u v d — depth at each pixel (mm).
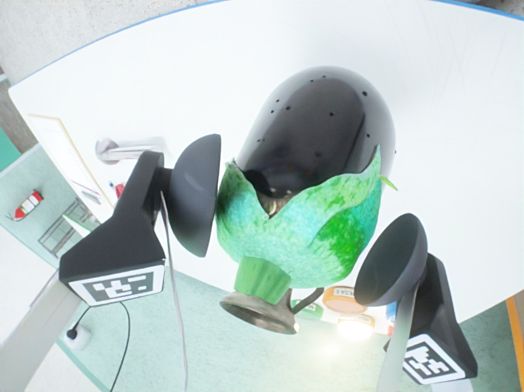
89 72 224
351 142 75
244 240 70
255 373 526
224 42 157
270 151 74
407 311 56
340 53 136
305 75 101
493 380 378
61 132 360
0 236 1743
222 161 259
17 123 1776
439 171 167
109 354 552
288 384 497
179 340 601
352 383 477
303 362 538
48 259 2409
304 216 61
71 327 566
